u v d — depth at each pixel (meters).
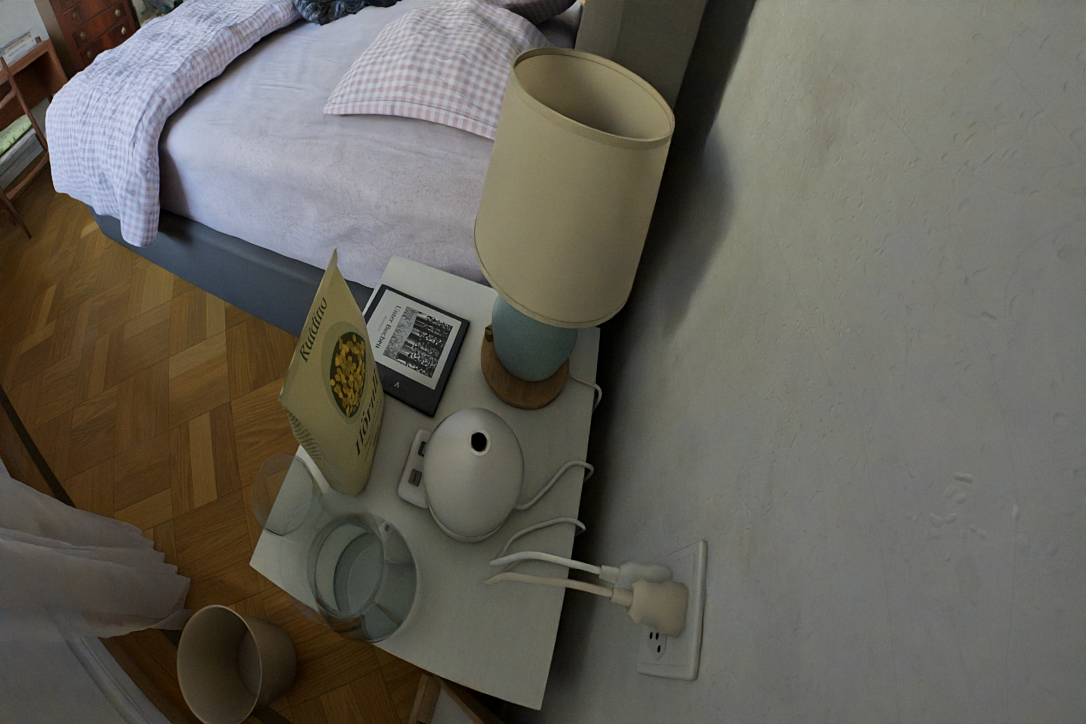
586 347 0.565
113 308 1.147
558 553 0.409
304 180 0.705
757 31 0.270
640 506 0.373
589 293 0.311
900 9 0.098
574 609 0.473
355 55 0.955
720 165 0.343
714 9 0.388
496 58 0.713
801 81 0.199
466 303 0.592
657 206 0.564
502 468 0.339
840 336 0.145
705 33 0.420
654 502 0.342
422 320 0.558
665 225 0.508
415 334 0.544
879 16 0.114
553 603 0.378
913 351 0.094
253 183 0.757
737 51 0.316
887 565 0.084
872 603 0.085
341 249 0.807
